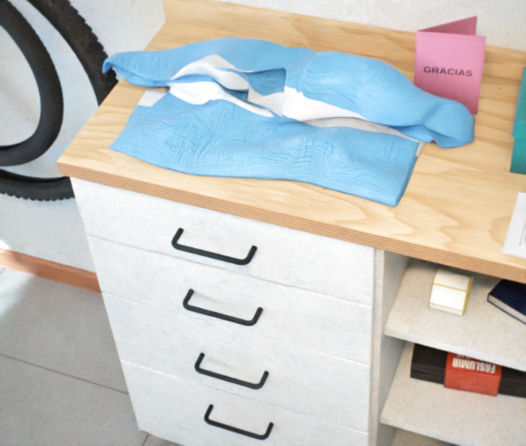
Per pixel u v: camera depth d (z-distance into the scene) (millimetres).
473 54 1446
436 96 1464
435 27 1450
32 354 2387
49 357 2377
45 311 2484
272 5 1685
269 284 1546
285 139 1478
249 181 1449
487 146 1469
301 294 1532
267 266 1516
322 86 1486
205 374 1729
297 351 1644
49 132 1854
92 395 2287
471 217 1364
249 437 1909
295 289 1530
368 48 1646
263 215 1417
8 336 2434
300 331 1601
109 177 1492
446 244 1330
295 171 1429
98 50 1780
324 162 1434
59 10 1728
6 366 2366
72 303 2497
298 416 1787
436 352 1782
